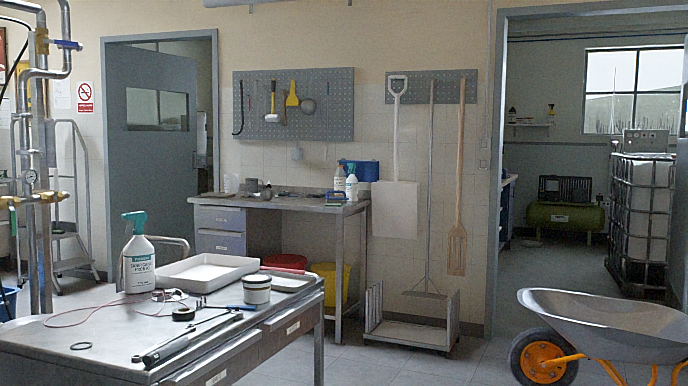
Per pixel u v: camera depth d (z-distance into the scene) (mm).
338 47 4016
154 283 1839
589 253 6588
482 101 3664
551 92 7354
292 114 4185
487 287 3754
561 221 7054
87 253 5075
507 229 6244
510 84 7542
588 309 3142
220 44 4393
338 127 4052
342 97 4018
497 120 3628
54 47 5071
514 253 6538
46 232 2763
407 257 3964
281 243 4317
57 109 5128
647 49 7014
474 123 3697
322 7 4034
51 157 2728
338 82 4019
